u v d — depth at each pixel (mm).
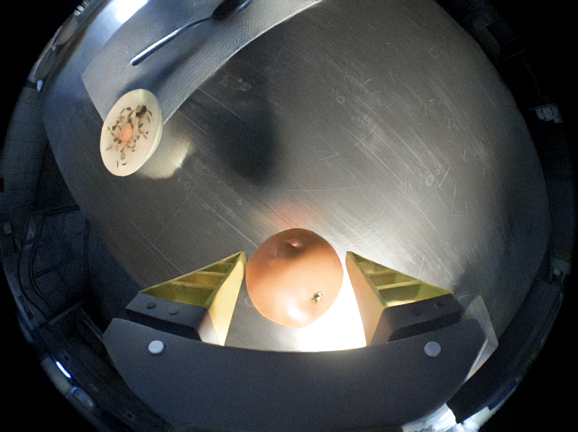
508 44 524
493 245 236
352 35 198
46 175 1005
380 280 96
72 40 162
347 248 233
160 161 219
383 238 231
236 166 221
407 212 228
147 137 179
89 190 223
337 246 232
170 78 202
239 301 241
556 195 365
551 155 395
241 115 214
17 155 542
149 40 190
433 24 185
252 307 242
